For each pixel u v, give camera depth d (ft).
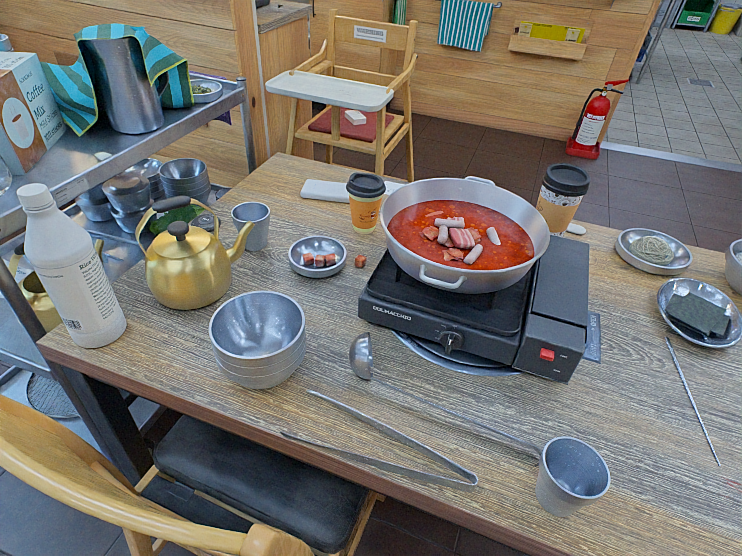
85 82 3.019
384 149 5.668
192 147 6.173
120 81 3.039
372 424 2.059
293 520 2.714
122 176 4.066
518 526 1.791
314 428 2.058
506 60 9.843
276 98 6.136
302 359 2.176
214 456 2.966
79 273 2.061
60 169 2.852
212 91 3.933
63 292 2.081
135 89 3.101
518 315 2.363
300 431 2.044
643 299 2.835
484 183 2.729
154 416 3.985
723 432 2.159
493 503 1.851
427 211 2.708
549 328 2.205
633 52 8.964
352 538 3.030
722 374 2.420
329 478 2.895
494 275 2.140
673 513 1.865
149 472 3.023
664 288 2.844
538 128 10.412
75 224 2.037
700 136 10.914
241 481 2.859
